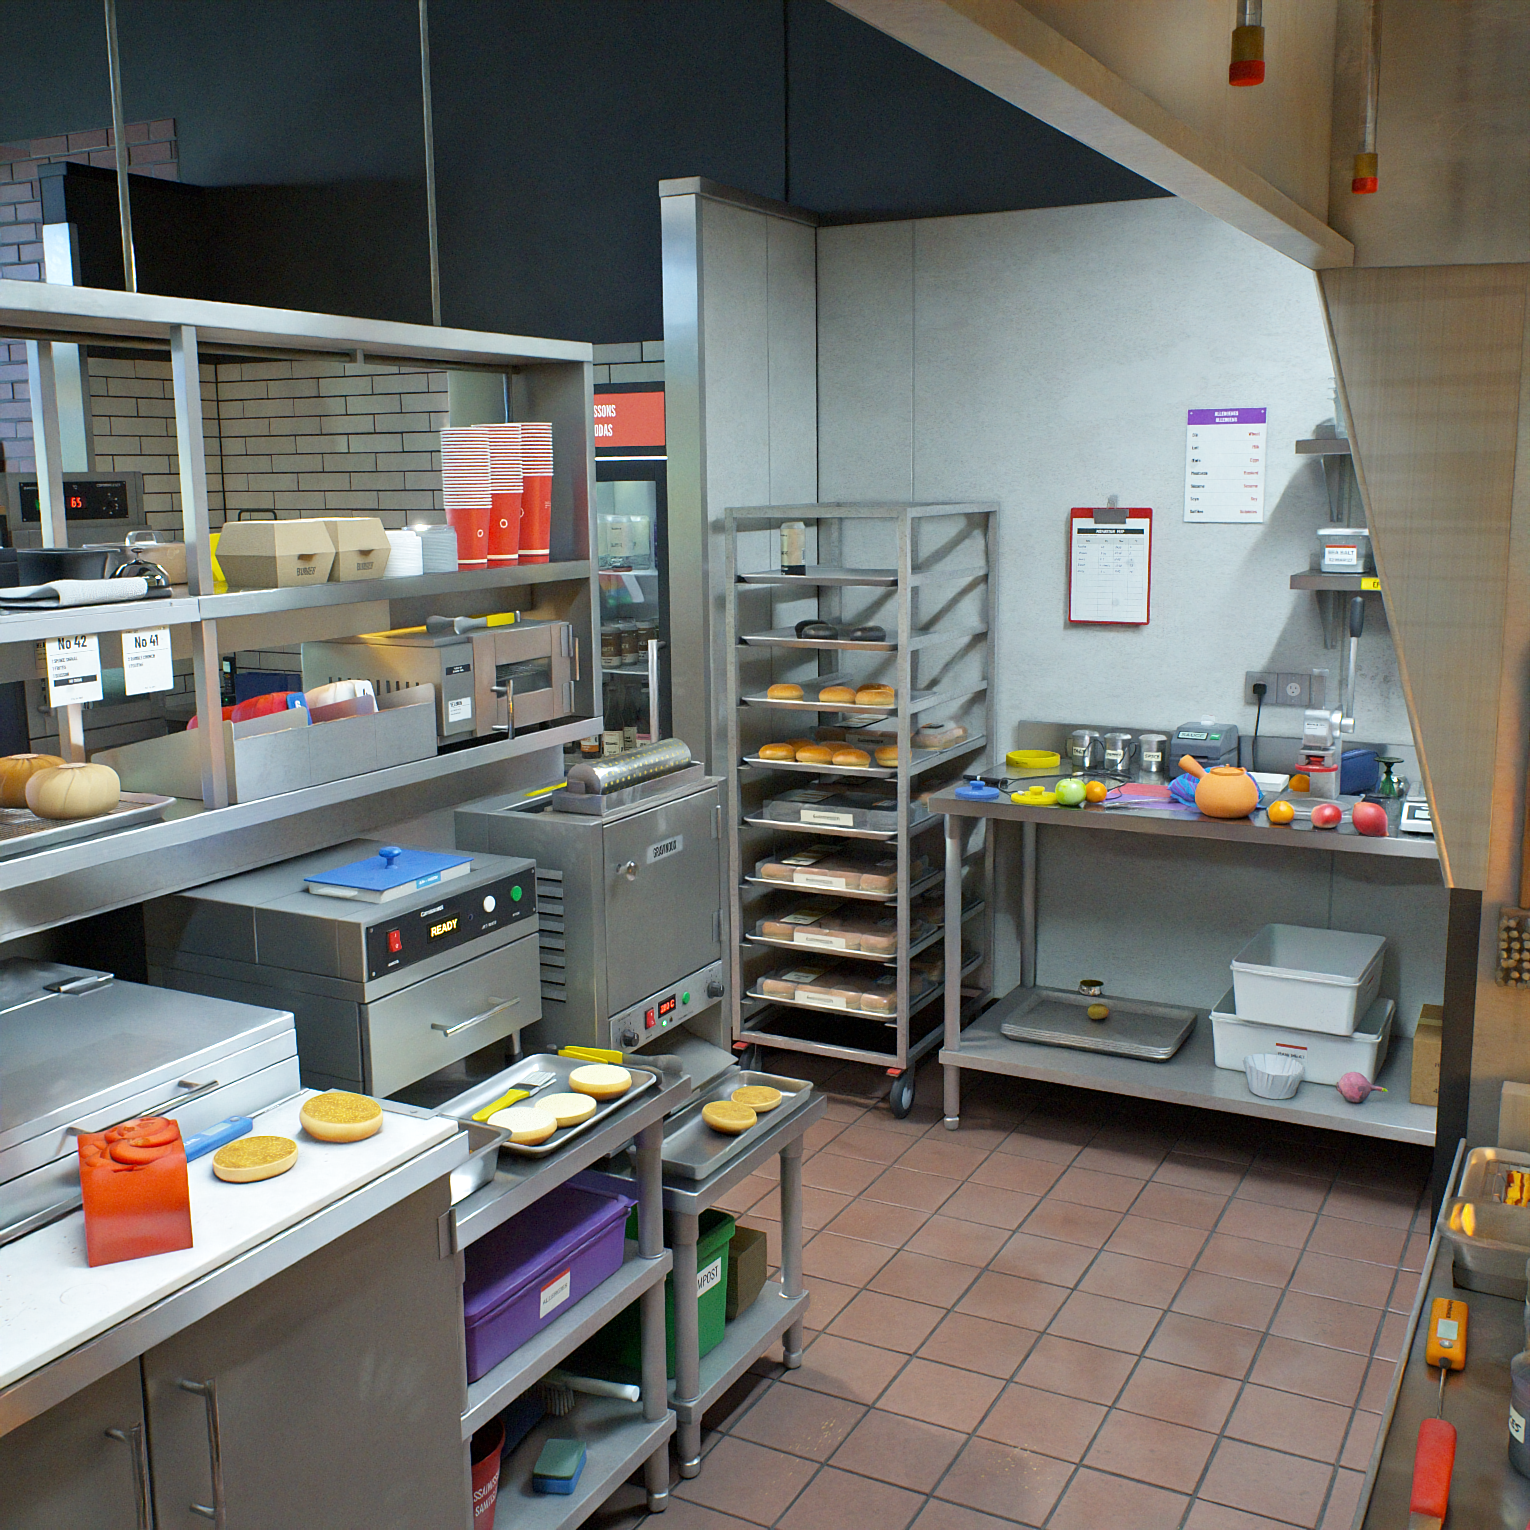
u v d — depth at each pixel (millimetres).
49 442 2438
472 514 2900
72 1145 1850
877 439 4828
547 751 3270
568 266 5231
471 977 2546
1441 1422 1386
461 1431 2136
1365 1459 2879
